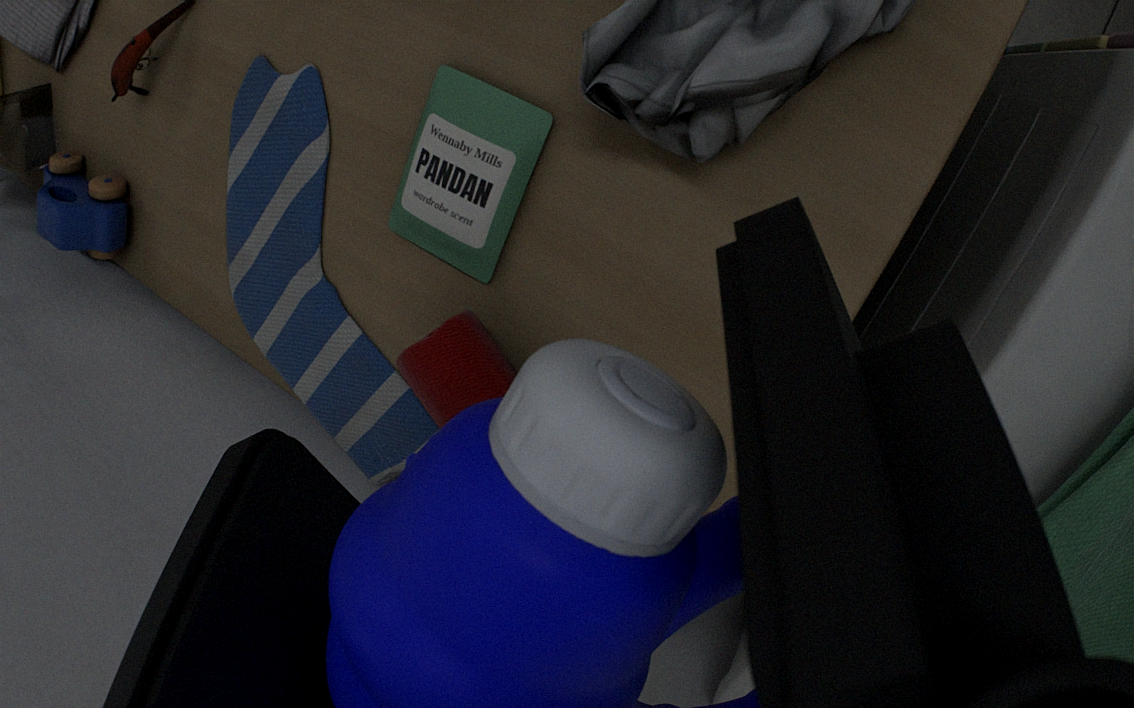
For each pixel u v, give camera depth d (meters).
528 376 0.051
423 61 0.371
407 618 0.050
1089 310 0.263
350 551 0.055
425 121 0.372
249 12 0.397
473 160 0.366
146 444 0.433
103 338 0.486
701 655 0.482
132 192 0.497
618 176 0.360
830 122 0.313
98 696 0.292
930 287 0.513
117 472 0.405
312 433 0.508
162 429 0.449
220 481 0.068
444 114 0.364
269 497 0.068
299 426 0.508
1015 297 0.312
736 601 0.536
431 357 0.379
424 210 0.388
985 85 0.281
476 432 0.053
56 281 0.508
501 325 0.418
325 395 0.486
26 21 0.431
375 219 0.422
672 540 0.052
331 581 0.055
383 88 0.386
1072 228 0.261
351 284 0.447
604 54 0.283
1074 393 0.278
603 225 0.373
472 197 0.375
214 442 0.462
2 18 0.424
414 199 0.388
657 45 0.286
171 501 0.410
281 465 0.071
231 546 0.061
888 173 0.312
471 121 0.360
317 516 0.073
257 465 0.069
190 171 0.464
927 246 0.621
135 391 0.463
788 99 0.316
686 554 0.055
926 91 0.291
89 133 0.495
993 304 0.339
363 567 0.053
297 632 0.064
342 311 0.454
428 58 0.370
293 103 0.406
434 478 0.052
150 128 0.465
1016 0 0.257
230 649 0.057
